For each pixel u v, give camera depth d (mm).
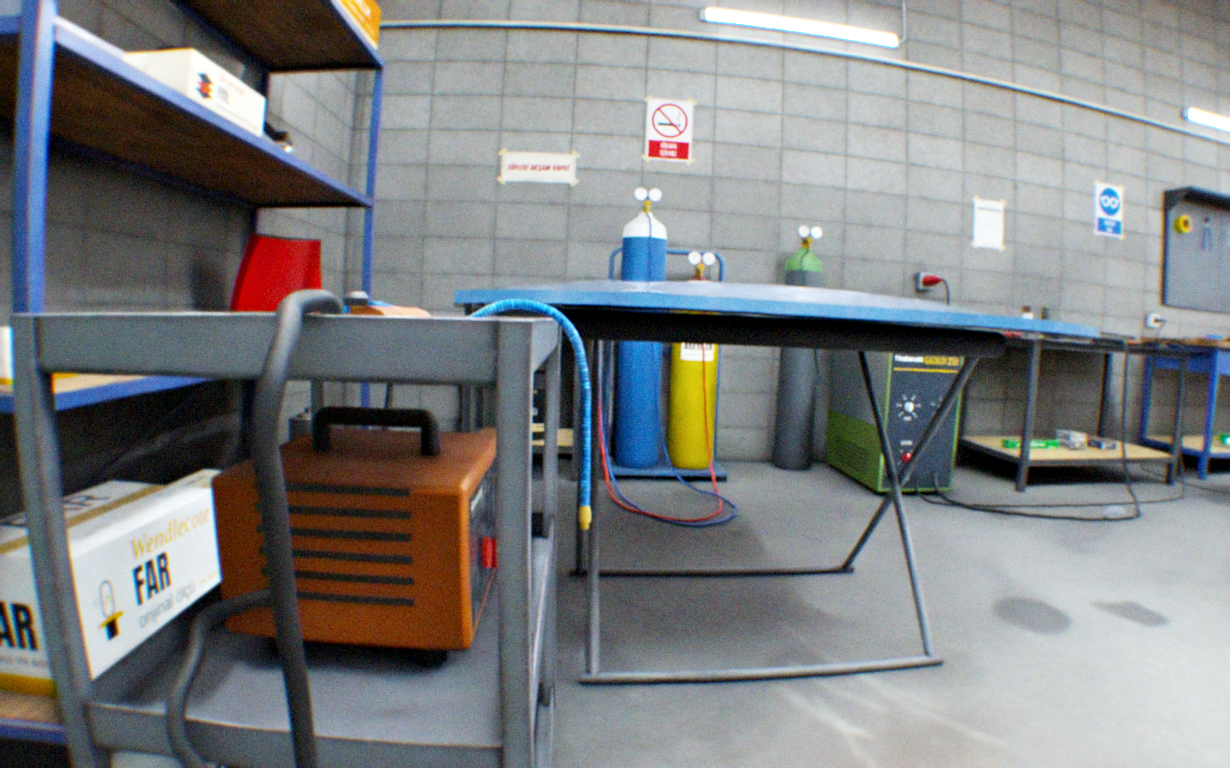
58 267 1310
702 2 3506
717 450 3805
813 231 3500
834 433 3655
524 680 453
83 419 1430
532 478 3219
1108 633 1574
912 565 1600
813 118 3649
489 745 462
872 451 3154
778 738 1195
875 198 3740
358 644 612
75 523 1022
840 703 1319
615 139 3549
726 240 3676
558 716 1248
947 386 3056
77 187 1347
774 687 1389
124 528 1034
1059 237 3898
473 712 568
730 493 3093
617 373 3357
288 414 2806
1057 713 1218
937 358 3035
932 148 3743
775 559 2218
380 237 3472
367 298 903
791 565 2163
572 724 1223
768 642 1608
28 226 724
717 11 3469
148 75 946
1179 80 3885
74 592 426
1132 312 4023
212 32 1817
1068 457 3243
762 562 2187
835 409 3652
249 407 2372
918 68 3678
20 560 843
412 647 617
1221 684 1249
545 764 941
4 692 862
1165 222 3968
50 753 885
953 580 2021
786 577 2054
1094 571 2050
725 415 3787
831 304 1142
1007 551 2294
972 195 3802
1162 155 3928
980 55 3709
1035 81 3767
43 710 838
